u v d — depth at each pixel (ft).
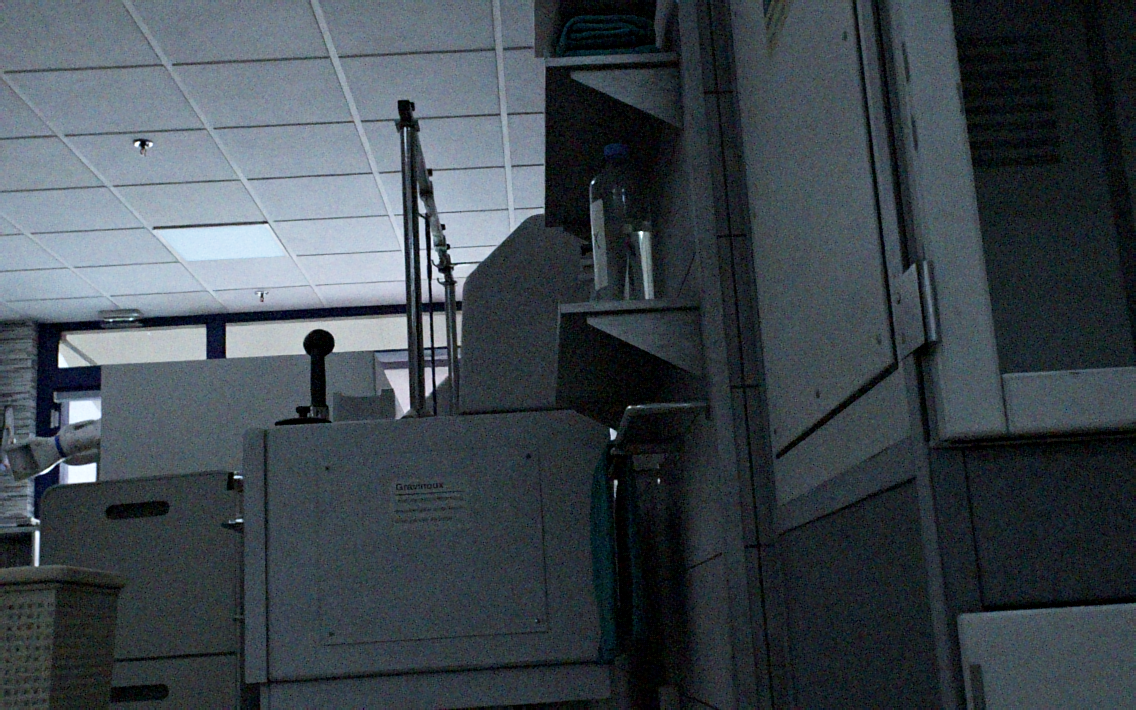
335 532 7.916
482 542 7.923
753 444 5.277
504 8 14.413
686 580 6.666
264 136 17.567
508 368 8.181
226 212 20.487
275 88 16.092
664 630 8.028
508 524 7.949
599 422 7.755
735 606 5.130
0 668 6.588
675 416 6.752
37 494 25.673
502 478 8.008
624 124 6.493
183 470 13.360
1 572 6.605
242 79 15.783
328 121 17.257
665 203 6.666
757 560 5.179
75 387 26.198
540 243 8.358
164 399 13.507
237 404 13.529
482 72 16.005
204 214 20.516
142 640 9.884
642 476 7.656
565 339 6.035
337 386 13.615
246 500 7.958
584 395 7.487
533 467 8.026
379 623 7.808
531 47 15.452
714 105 5.584
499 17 14.663
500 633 7.811
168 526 10.021
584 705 10.274
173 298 25.190
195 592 9.871
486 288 8.287
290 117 16.995
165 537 10.009
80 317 26.148
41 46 14.625
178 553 9.961
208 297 25.273
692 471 6.157
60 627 6.721
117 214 20.267
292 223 21.211
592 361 6.562
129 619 9.939
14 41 14.469
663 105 5.796
